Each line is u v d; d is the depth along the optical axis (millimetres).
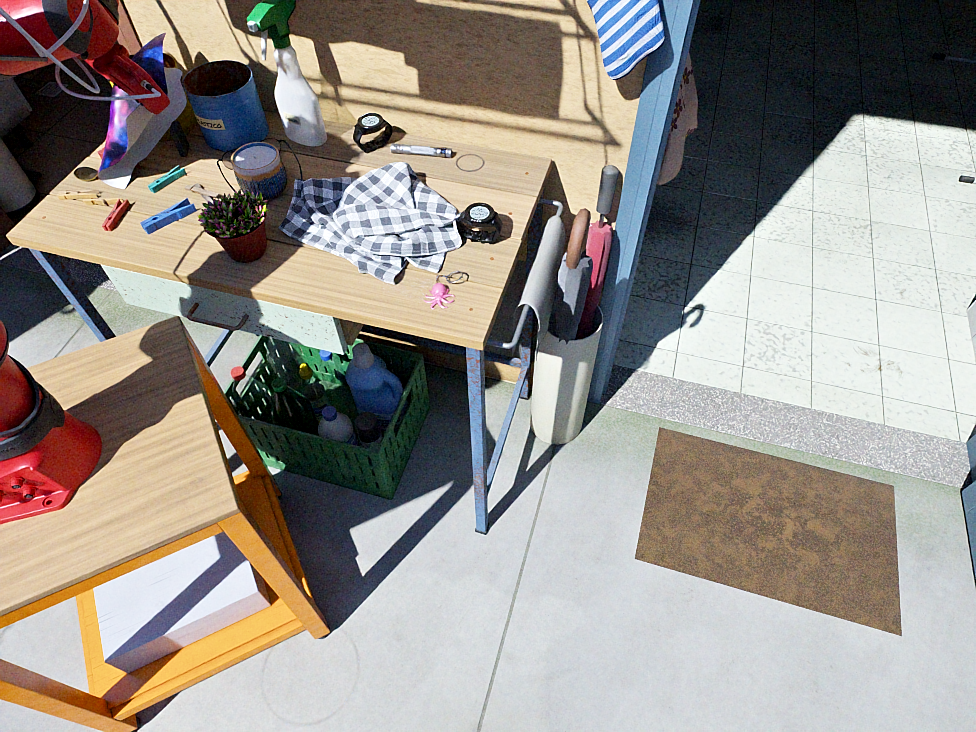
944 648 1509
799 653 1506
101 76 2983
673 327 2077
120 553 937
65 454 968
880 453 1805
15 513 965
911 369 1970
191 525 960
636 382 1954
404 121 1339
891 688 1460
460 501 1737
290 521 1709
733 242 2300
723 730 1416
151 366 1132
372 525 1700
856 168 2532
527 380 1846
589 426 1868
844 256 2253
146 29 1343
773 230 2334
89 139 2702
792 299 2140
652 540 1661
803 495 1728
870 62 2976
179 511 973
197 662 1367
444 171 1276
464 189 1243
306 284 1102
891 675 1476
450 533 1685
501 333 1784
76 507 979
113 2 1090
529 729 1422
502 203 1218
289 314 1126
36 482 953
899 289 2161
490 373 1959
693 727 1420
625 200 1329
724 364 1990
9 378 854
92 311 1374
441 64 1216
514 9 1099
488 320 1051
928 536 1666
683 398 1919
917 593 1583
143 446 1039
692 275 2208
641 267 2233
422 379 1763
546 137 1274
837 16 3224
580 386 1620
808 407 1897
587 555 1646
